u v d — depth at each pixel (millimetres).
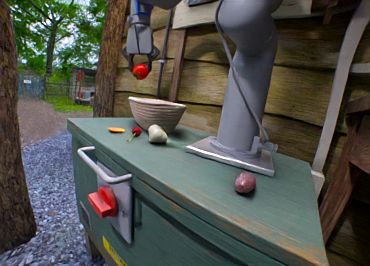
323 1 342
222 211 165
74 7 10078
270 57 306
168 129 474
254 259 137
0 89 431
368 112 279
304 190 237
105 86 1091
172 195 197
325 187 447
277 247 123
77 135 414
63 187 1059
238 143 334
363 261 393
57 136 2072
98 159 341
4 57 427
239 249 146
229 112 338
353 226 403
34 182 999
